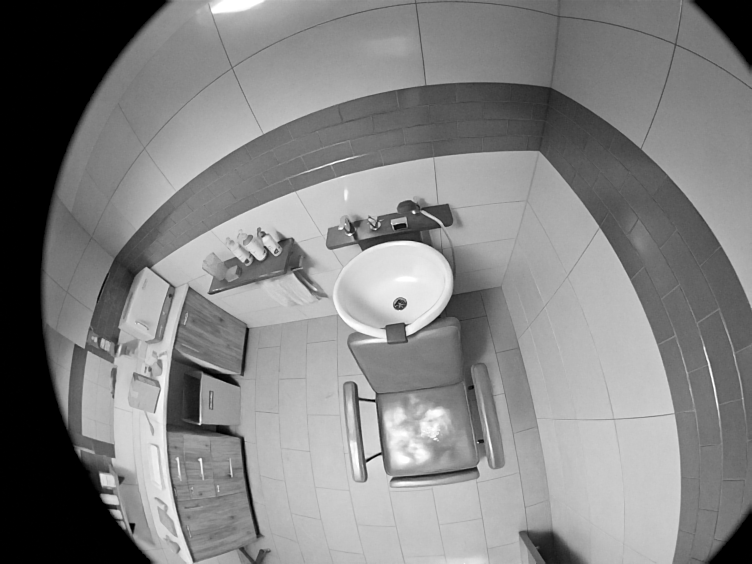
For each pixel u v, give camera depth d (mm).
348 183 873
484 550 891
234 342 1584
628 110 319
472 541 946
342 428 1436
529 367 1450
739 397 126
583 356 797
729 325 183
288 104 518
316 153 718
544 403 1219
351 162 791
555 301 1003
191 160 511
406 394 1132
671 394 336
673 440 288
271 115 528
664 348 380
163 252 811
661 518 200
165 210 616
